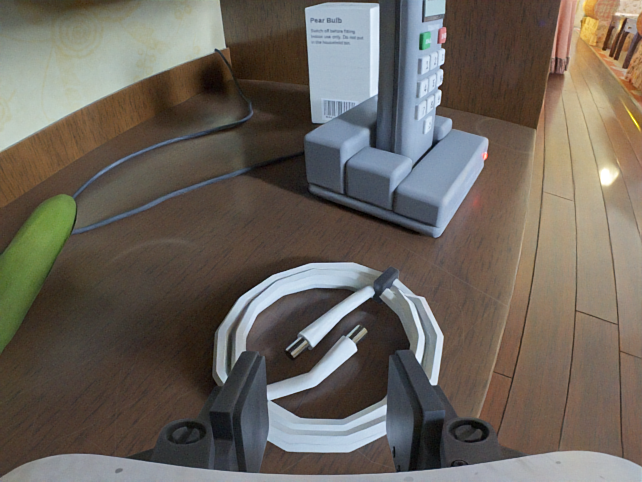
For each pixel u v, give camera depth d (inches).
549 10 11.11
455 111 15.60
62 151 13.31
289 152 12.82
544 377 23.87
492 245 8.70
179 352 6.73
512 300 29.86
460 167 9.17
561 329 26.97
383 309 7.39
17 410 5.50
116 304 7.68
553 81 85.33
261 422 4.14
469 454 2.50
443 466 2.53
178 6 17.46
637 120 66.09
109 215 10.45
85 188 11.91
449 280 7.90
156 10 16.38
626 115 68.21
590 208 39.76
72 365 6.38
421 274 8.09
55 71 13.05
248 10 17.75
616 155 51.49
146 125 16.13
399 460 3.62
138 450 5.16
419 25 7.19
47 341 6.81
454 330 6.88
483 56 13.72
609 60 123.12
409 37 7.38
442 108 15.88
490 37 13.06
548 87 80.02
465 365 6.27
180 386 6.16
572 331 26.66
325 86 13.52
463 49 13.98
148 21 16.27
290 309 7.50
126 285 8.14
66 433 5.25
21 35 11.32
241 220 9.88
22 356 6.46
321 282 7.74
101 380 6.17
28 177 12.21
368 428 5.06
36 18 11.55
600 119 64.59
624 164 49.07
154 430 5.47
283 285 7.52
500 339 6.63
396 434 3.89
